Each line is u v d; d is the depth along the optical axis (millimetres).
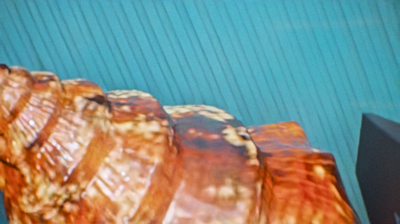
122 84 145
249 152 114
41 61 141
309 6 147
